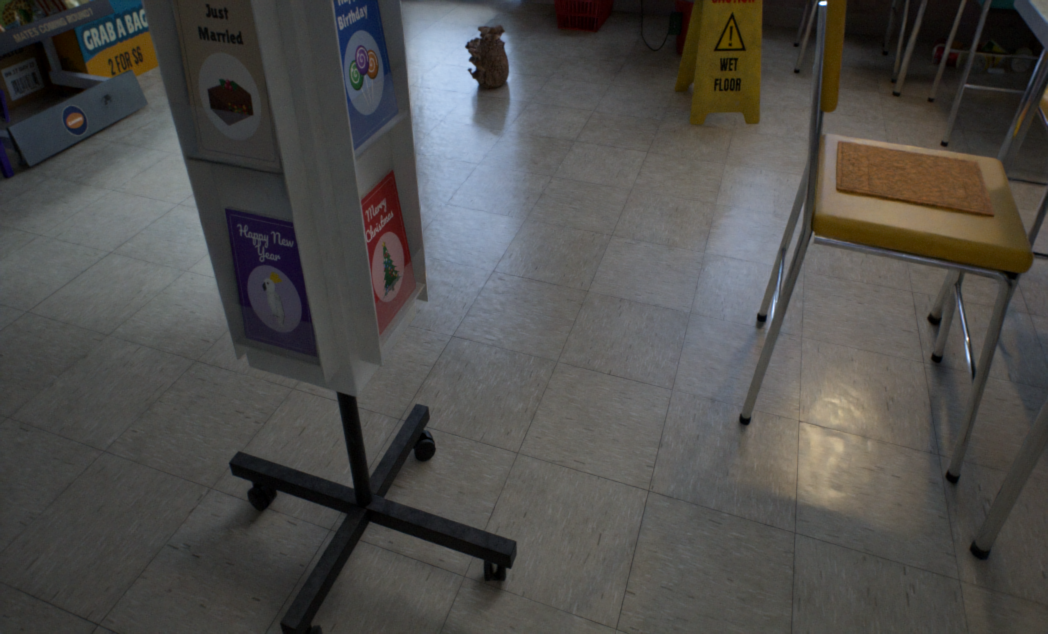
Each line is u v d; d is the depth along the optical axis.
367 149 0.906
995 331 1.324
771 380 1.738
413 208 1.071
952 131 2.853
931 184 1.426
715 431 1.610
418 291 1.119
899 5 3.537
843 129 2.876
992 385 1.718
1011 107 3.037
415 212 1.074
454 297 2.013
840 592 1.301
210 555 1.372
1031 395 1.691
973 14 3.623
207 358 1.819
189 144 0.890
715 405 1.674
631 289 2.036
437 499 1.470
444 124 2.947
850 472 1.516
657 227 2.299
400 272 1.077
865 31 3.815
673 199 2.441
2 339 1.884
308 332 0.986
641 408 1.668
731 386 1.723
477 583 1.321
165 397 1.710
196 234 2.288
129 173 2.625
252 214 0.937
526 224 2.320
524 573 1.336
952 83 3.258
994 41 3.636
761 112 3.017
